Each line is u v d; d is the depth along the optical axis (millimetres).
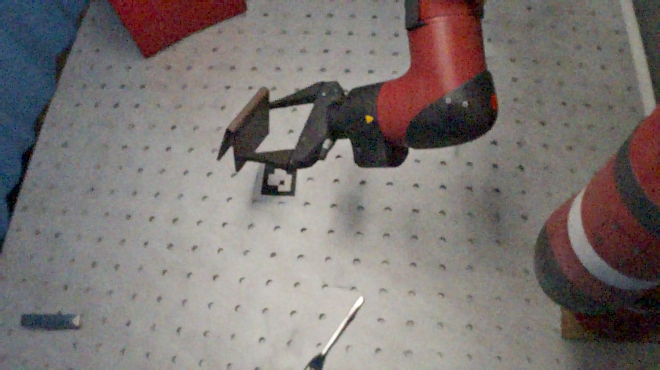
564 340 790
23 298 899
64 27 1103
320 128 646
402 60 1029
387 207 910
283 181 946
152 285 889
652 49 1819
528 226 871
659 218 292
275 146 976
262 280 876
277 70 1060
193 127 1010
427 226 888
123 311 875
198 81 1054
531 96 971
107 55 1109
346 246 887
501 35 1035
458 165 928
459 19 505
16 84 974
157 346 846
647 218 302
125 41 1120
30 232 952
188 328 854
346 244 888
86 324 870
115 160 997
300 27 1086
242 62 1062
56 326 852
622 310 721
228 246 906
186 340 846
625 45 1002
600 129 931
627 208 316
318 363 807
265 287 871
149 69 1095
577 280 428
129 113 1039
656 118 275
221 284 880
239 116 704
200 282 884
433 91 523
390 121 564
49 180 994
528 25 1047
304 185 939
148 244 933
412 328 822
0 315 890
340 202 920
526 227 870
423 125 538
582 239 390
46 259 926
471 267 856
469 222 884
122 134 1020
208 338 844
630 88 963
